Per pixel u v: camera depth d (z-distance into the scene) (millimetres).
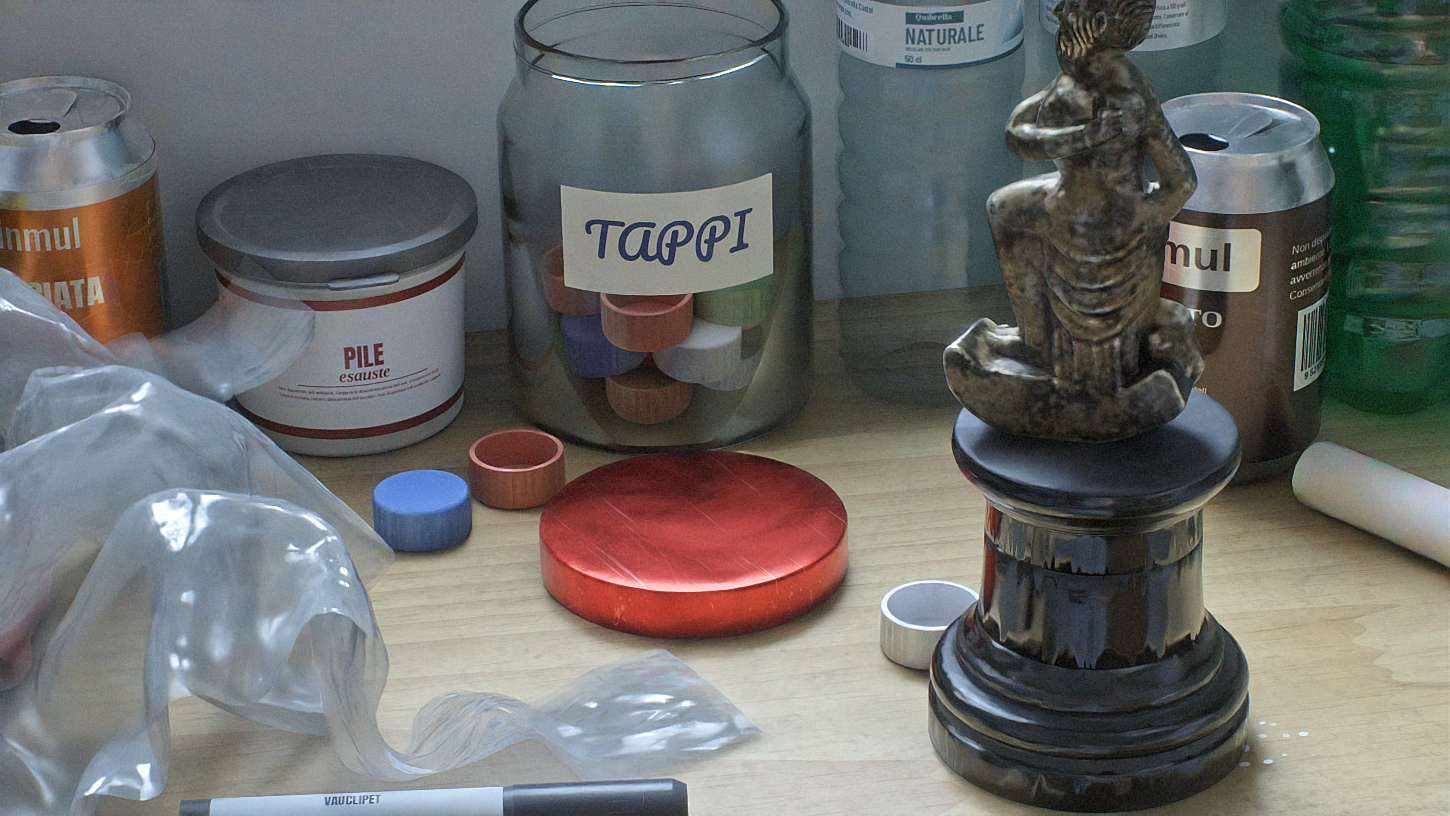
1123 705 952
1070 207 920
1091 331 931
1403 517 1077
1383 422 1170
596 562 1058
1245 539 1098
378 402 1150
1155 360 942
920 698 1015
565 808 937
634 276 1124
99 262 1129
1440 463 1142
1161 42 1139
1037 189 931
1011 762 959
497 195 1231
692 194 1113
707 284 1128
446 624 1058
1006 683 961
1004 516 952
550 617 1061
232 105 1200
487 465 1122
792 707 1011
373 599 1073
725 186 1116
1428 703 1007
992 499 941
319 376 1143
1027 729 954
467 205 1156
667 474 1110
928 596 1050
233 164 1209
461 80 1211
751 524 1078
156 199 1146
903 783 973
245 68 1195
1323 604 1060
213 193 1170
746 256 1130
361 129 1212
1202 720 957
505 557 1096
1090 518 925
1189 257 1091
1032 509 930
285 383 1148
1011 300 948
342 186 1178
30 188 1113
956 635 986
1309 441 1130
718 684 1024
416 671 1033
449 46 1205
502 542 1105
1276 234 1085
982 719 961
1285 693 1014
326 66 1200
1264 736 992
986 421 953
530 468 1119
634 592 1044
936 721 982
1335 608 1058
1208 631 976
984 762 965
